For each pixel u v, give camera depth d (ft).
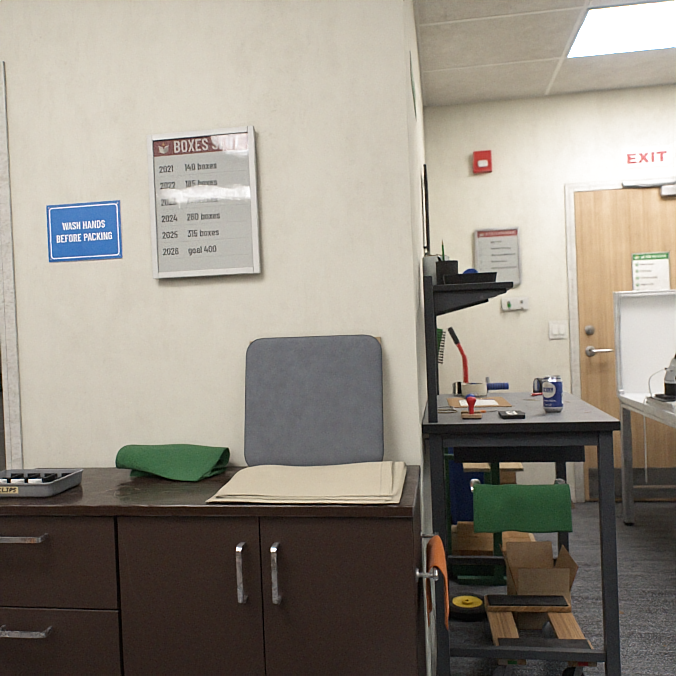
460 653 6.997
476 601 9.208
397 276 6.358
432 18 10.593
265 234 6.552
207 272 6.558
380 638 5.013
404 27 6.495
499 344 14.672
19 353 6.991
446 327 14.845
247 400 6.376
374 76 6.355
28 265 6.955
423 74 12.942
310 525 5.080
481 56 12.181
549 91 14.189
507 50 11.958
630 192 14.154
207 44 6.605
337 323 6.458
